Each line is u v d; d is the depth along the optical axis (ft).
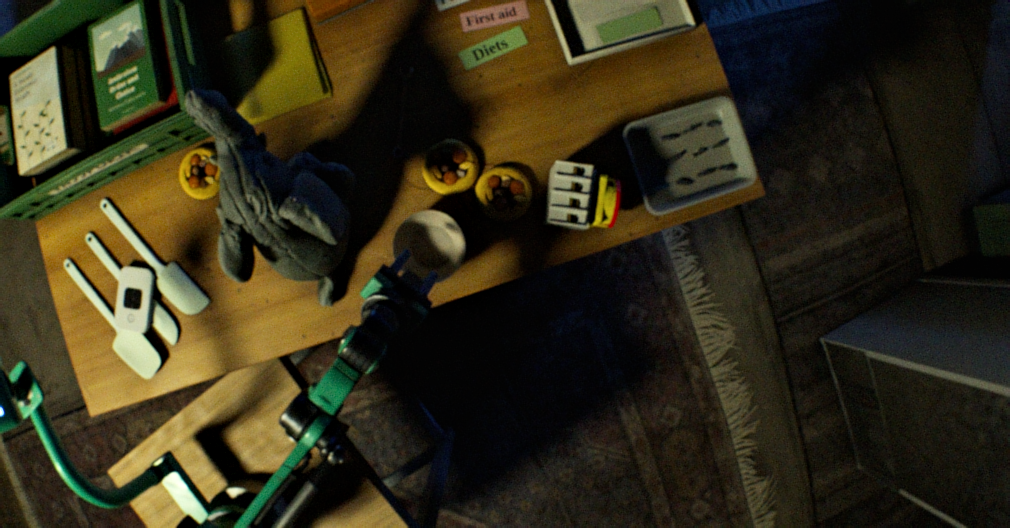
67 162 2.565
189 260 2.701
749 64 5.176
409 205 2.708
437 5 2.676
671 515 5.302
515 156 2.708
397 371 4.842
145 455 2.935
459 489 5.264
